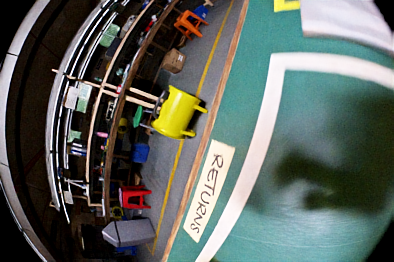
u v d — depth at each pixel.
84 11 1.633
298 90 0.064
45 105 1.815
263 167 0.071
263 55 0.087
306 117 0.058
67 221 2.187
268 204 0.062
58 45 1.405
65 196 1.115
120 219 2.575
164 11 1.259
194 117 1.351
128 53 5.557
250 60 0.096
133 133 3.155
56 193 0.935
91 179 1.692
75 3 0.924
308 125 0.057
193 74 1.586
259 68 0.088
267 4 0.089
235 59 0.108
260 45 0.090
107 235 0.952
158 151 1.792
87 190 1.208
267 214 0.060
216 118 0.110
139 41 1.895
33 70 0.746
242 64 0.101
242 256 0.057
